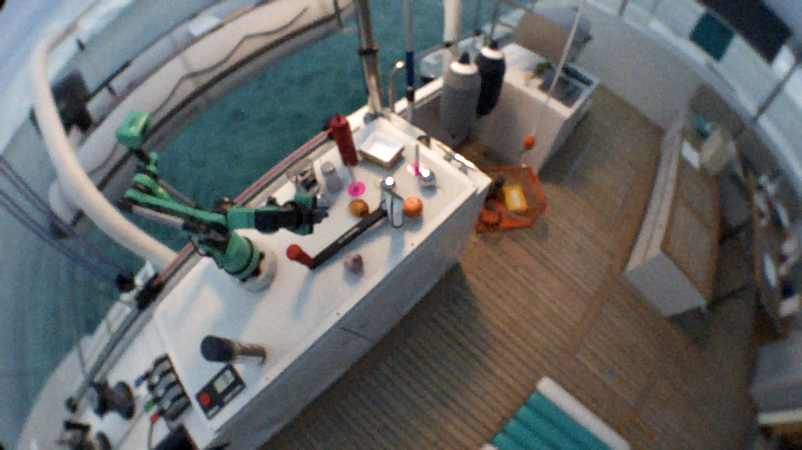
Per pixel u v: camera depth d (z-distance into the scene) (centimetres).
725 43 103.0
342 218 76.7
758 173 122.8
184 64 91.6
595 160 197.3
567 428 105.2
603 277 152.1
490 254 161.3
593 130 214.8
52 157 31.7
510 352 134.9
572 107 135.5
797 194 89.1
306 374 74.3
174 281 68.6
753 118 117.2
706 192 132.5
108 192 85.9
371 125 94.0
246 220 39.0
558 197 179.8
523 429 107.8
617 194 181.9
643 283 138.3
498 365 132.0
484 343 137.8
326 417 119.1
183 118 106.0
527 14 111.8
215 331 60.9
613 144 207.8
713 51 120.5
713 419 89.8
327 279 68.7
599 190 183.2
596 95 243.5
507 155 189.3
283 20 114.2
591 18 206.4
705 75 148.7
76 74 59.7
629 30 182.8
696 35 126.9
